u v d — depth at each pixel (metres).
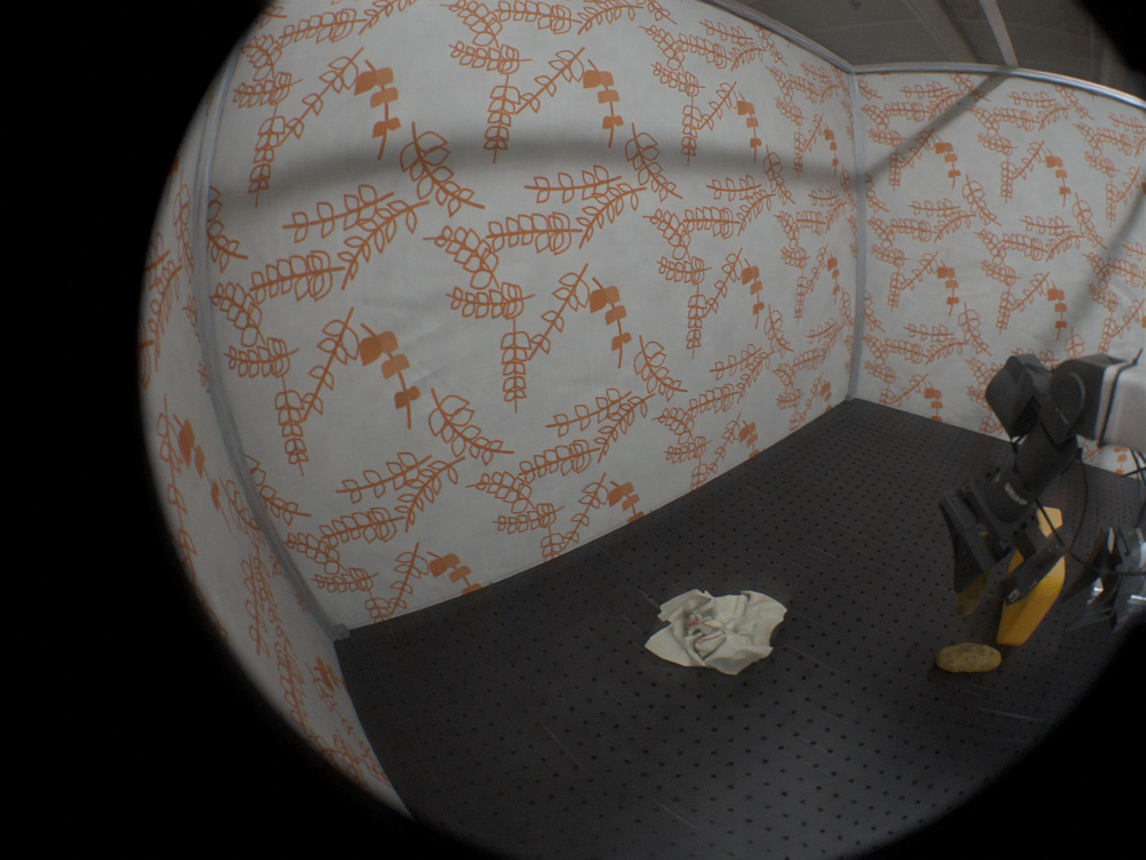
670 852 0.166
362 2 0.268
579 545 0.683
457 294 0.485
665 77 0.609
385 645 0.402
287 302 0.334
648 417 0.731
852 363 1.202
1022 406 0.305
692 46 0.626
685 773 0.286
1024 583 0.249
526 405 0.578
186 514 0.119
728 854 0.163
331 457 0.396
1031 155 0.680
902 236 1.022
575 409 0.633
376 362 0.428
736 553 0.662
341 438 0.405
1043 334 0.773
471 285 0.495
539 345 0.575
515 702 0.370
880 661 0.409
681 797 0.251
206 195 0.204
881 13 1.729
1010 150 0.722
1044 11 0.862
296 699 0.140
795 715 0.355
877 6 1.651
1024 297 0.799
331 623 0.376
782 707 0.370
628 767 0.293
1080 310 0.677
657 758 0.308
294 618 0.271
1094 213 0.583
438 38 0.369
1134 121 0.365
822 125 0.916
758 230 0.824
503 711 0.351
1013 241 0.790
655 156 0.634
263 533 0.303
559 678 0.420
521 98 0.474
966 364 0.958
